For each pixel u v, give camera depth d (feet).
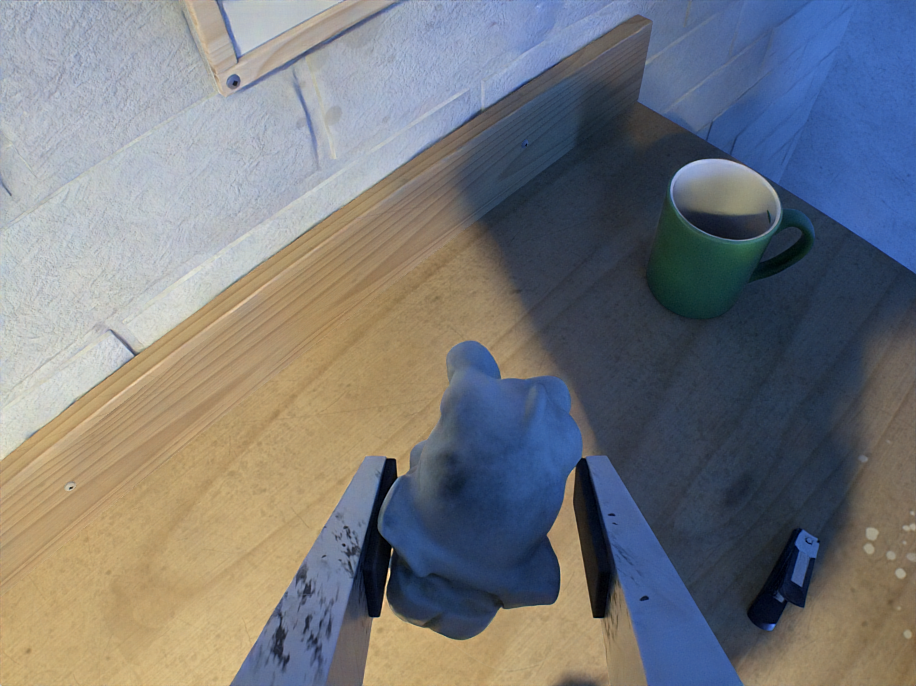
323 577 0.325
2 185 0.891
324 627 0.292
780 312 1.616
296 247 1.413
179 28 0.943
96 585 1.328
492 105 1.647
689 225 1.372
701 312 1.574
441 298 1.685
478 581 0.364
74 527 1.367
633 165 1.908
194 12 0.895
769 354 1.553
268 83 1.132
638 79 1.973
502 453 0.359
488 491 0.353
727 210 1.576
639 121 2.011
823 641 1.202
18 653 1.249
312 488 1.432
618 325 1.618
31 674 1.226
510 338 1.612
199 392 1.414
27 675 1.224
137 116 0.999
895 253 4.328
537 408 0.375
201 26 0.917
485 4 1.391
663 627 0.286
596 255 1.736
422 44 1.337
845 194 4.366
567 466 0.381
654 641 0.279
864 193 4.239
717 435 1.451
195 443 1.500
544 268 1.720
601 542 0.363
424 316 1.658
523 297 1.675
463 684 1.207
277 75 1.135
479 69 1.541
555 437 0.382
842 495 1.358
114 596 1.315
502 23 1.470
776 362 1.541
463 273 1.724
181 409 1.404
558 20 1.615
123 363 1.287
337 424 1.512
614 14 1.774
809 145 4.349
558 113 1.767
